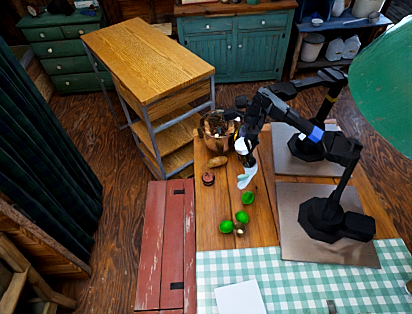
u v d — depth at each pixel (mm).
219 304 907
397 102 253
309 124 807
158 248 1384
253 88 2990
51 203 1343
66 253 1466
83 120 2805
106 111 2881
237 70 2895
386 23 2571
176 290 1243
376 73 283
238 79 2988
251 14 2437
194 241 1398
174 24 3076
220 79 2979
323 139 786
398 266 975
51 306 1395
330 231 1038
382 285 937
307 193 1187
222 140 1265
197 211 1182
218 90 3005
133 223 1978
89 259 1816
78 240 1663
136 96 1388
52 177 1363
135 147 2496
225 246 1069
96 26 2482
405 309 886
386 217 1105
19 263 1175
